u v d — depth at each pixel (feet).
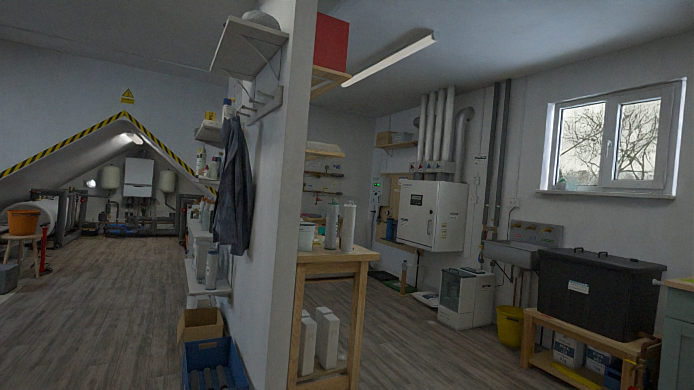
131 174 20.150
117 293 10.519
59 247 15.347
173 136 13.297
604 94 8.483
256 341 5.389
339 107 16.111
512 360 8.236
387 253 16.057
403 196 12.758
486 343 9.097
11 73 10.966
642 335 6.465
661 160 7.345
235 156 6.108
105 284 11.252
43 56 11.321
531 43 8.146
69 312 8.857
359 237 17.681
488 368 7.742
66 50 11.364
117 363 6.697
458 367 7.672
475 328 10.100
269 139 5.530
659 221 7.243
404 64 10.123
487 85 11.348
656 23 6.857
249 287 6.086
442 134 13.302
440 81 11.340
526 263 8.480
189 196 21.239
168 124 13.193
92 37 10.051
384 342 8.639
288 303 4.933
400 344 8.601
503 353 8.578
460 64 9.772
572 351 7.587
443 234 11.421
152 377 6.333
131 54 11.118
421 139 12.812
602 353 7.406
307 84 4.900
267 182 5.456
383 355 7.943
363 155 17.541
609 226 8.058
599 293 6.749
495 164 11.022
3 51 10.849
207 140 9.656
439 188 11.231
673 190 7.233
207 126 7.049
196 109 13.643
